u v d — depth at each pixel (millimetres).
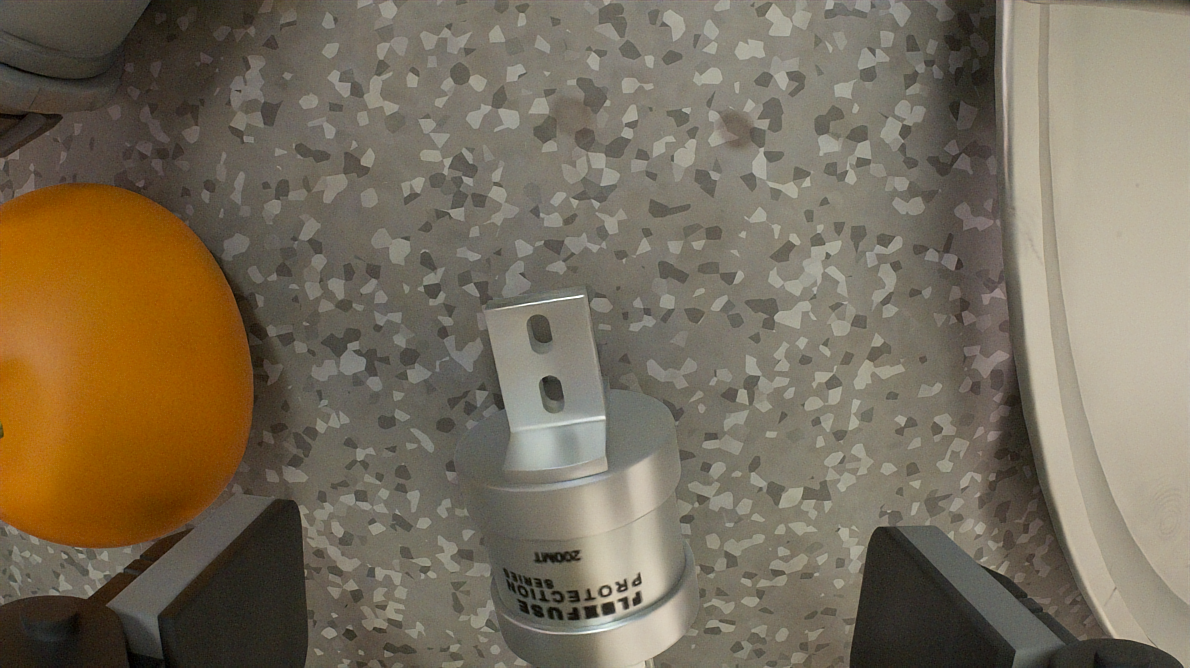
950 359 135
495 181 127
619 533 113
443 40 121
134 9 96
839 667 153
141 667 61
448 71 123
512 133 125
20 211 96
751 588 147
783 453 139
